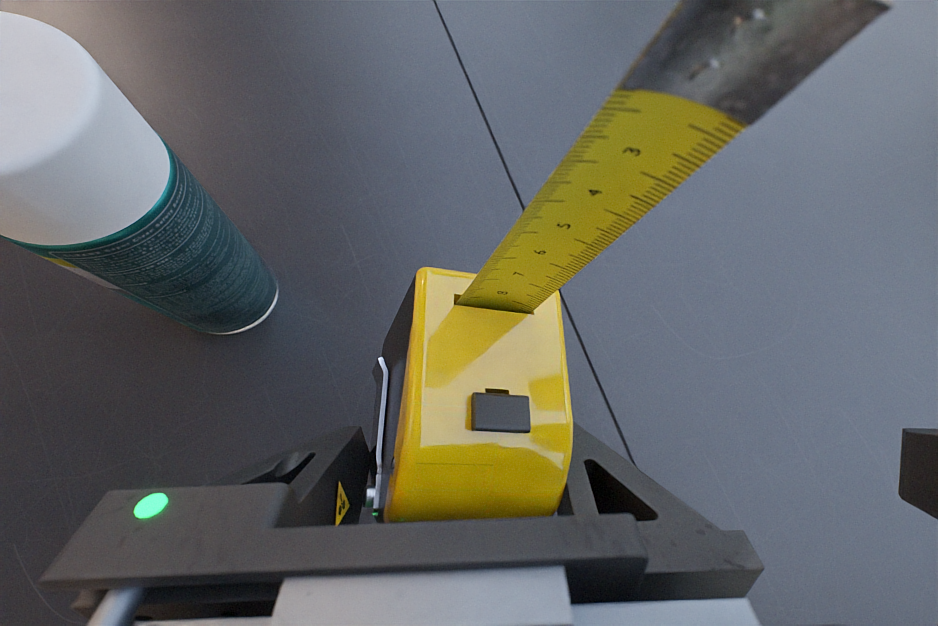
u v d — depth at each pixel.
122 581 0.068
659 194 0.072
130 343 0.277
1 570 0.236
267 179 0.321
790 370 0.336
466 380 0.101
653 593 0.092
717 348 0.332
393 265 0.316
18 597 0.234
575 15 0.410
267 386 0.281
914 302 0.370
